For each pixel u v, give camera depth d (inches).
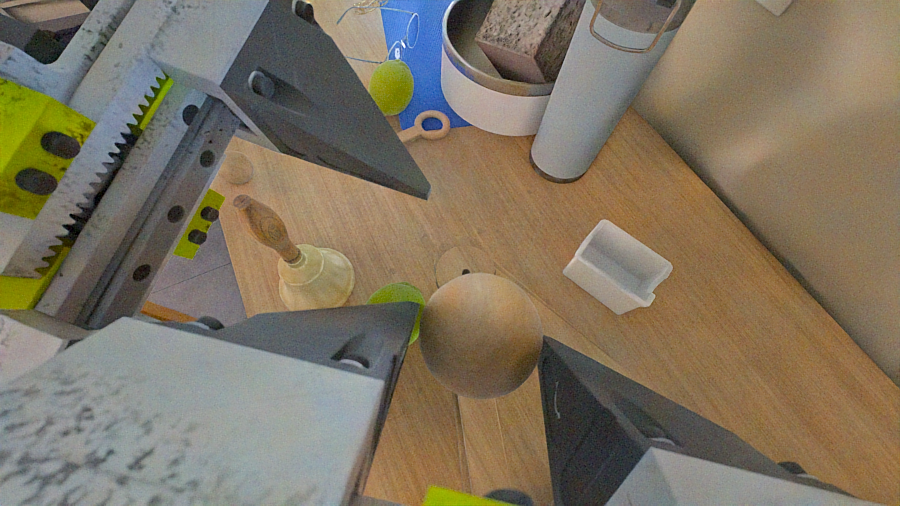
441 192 16.82
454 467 12.09
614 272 15.39
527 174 17.54
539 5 14.64
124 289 3.76
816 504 2.01
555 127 14.40
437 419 12.69
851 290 14.82
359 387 1.98
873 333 14.74
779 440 13.01
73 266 3.51
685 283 15.50
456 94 17.65
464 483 11.32
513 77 18.20
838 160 13.51
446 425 12.63
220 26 3.63
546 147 15.55
